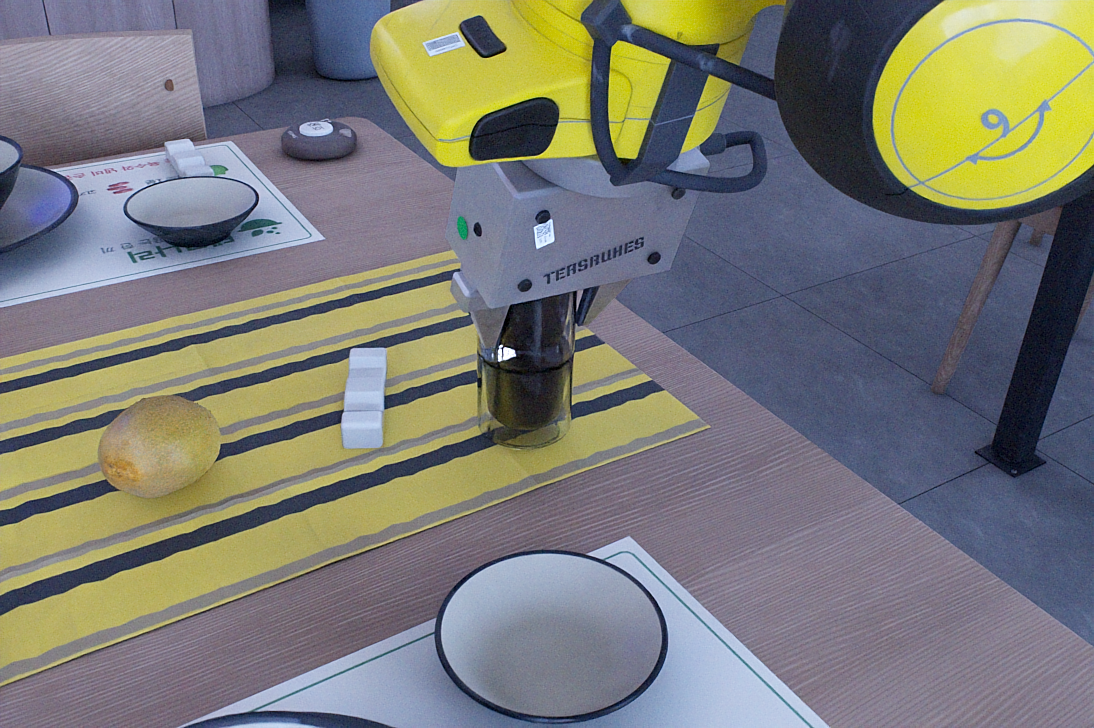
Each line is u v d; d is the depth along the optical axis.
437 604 0.450
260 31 3.211
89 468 0.519
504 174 0.409
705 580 0.467
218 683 0.412
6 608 0.440
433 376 0.596
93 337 0.621
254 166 0.847
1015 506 1.682
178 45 0.916
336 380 0.590
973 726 0.405
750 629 0.443
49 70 0.897
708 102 0.383
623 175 0.388
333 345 0.621
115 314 0.646
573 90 0.359
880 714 0.408
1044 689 0.421
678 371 0.610
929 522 1.643
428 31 0.373
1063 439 1.839
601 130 0.361
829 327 2.142
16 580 0.454
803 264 2.376
